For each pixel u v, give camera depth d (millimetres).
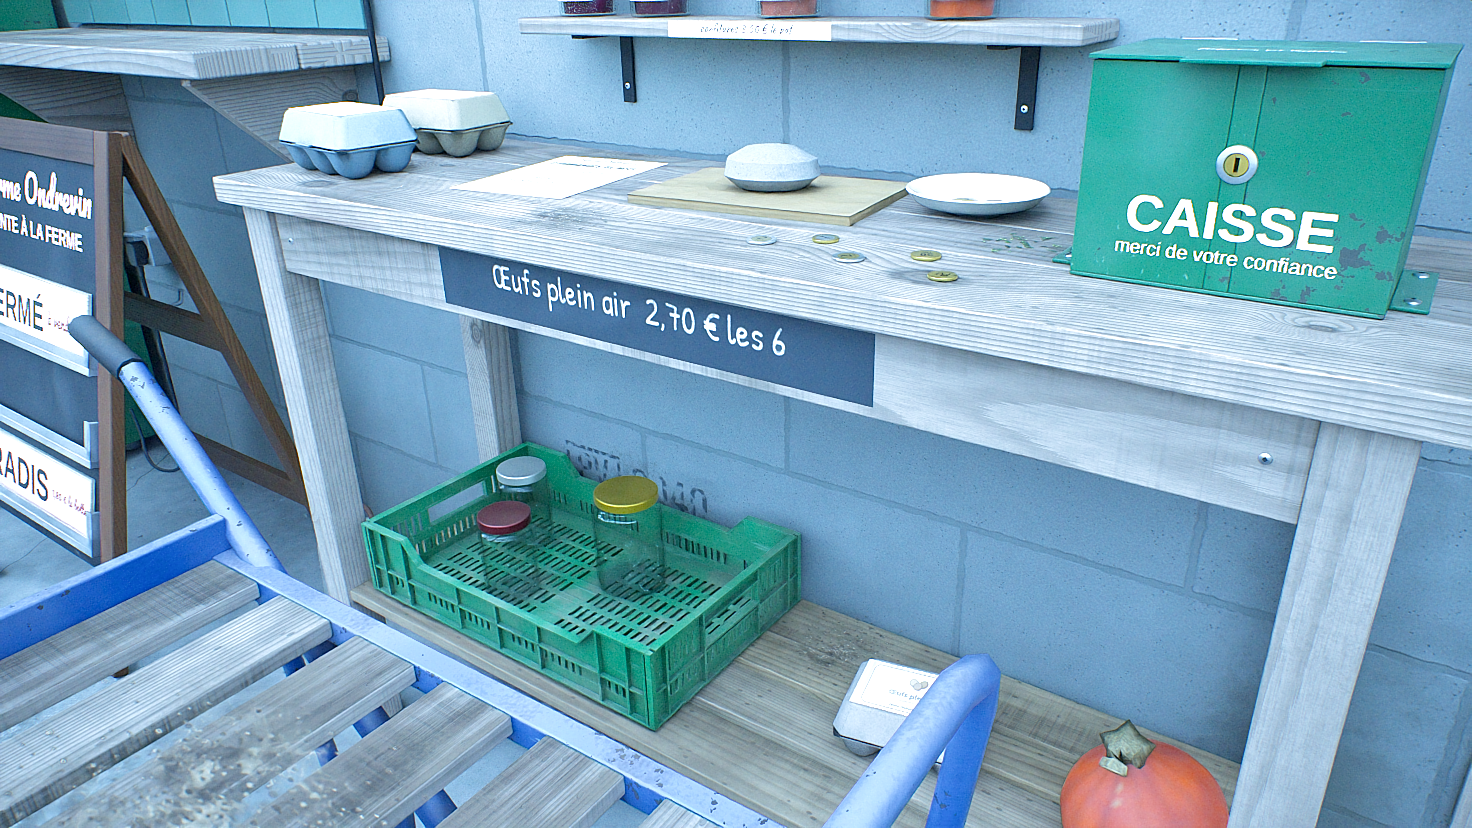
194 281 1550
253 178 1168
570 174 1139
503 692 826
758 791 1029
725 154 1205
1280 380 570
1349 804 1028
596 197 1026
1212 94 643
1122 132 683
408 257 1053
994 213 874
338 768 751
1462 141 789
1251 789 684
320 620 925
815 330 778
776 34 991
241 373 1647
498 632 1226
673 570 1384
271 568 1009
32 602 902
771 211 922
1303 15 822
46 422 1642
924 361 731
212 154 1893
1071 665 1167
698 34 1044
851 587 1325
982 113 1005
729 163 986
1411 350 584
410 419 1807
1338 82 602
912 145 1061
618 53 1248
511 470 1416
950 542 1207
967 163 1032
